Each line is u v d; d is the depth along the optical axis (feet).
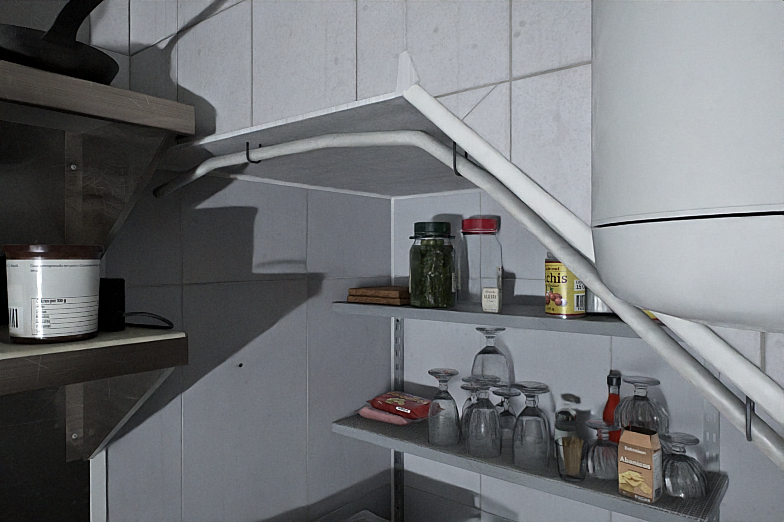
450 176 3.956
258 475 3.998
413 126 2.446
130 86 3.262
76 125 2.865
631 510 3.064
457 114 1.819
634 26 0.841
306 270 4.359
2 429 2.762
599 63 0.956
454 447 3.941
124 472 3.242
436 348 4.889
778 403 1.257
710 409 3.501
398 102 2.060
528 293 4.333
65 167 2.980
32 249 2.090
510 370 4.433
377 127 2.446
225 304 3.780
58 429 2.961
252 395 3.956
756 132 0.688
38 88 2.019
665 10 0.785
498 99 1.723
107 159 2.848
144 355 2.330
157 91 3.062
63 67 2.265
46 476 2.916
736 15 0.704
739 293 0.720
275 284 4.118
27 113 2.627
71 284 2.168
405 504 5.116
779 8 0.671
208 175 3.676
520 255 4.375
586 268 1.688
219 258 3.742
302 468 4.329
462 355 4.719
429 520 4.944
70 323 2.171
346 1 2.140
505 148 1.709
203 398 3.649
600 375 3.981
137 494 3.303
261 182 4.015
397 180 4.117
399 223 5.151
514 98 1.689
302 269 4.326
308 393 4.377
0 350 1.989
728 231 0.714
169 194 3.460
